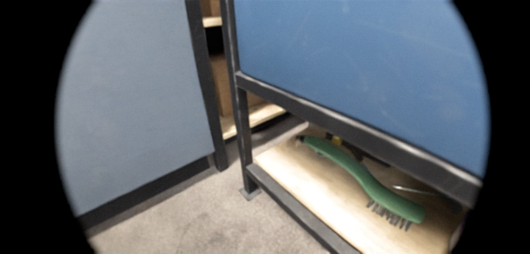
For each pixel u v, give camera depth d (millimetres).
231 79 420
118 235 491
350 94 216
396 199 367
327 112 250
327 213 402
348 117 237
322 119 260
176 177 650
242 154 534
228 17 344
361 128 219
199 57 491
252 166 551
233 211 580
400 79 169
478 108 125
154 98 448
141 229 516
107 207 515
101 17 309
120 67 372
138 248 466
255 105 843
